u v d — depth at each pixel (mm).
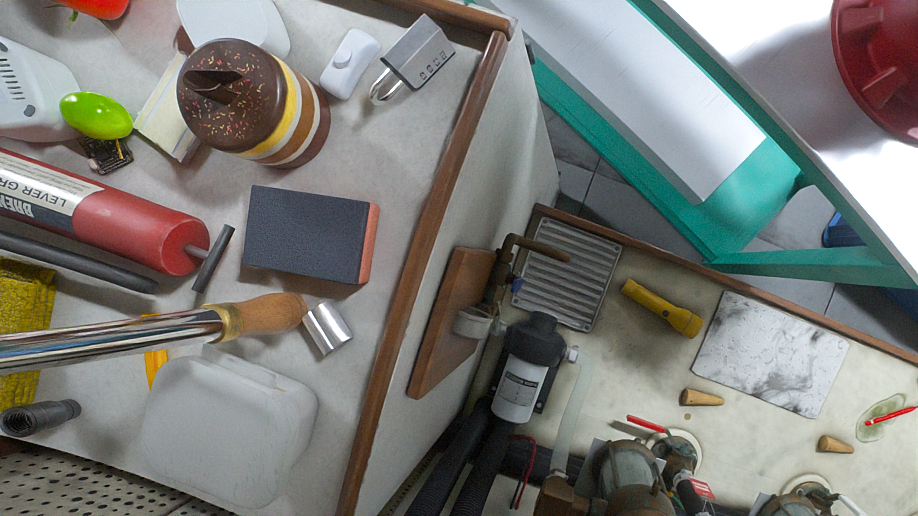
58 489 440
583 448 961
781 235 1301
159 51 379
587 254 913
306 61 380
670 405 949
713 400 930
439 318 457
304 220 367
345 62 360
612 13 997
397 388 439
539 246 646
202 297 405
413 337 434
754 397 947
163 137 380
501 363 925
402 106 386
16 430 388
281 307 366
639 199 1293
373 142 389
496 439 784
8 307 390
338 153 390
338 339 389
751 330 929
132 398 418
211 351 340
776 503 800
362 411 392
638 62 1011
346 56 361
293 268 372
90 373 415
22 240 351
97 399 418
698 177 1041
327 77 366
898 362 938
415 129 388
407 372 455
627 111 1024
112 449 424
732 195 1143
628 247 913
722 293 923
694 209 1148
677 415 952
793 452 961
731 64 407
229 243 399
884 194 420
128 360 413
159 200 395
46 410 393
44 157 391
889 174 417
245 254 371
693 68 1011
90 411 419
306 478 426
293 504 429
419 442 631
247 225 368
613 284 922
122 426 421
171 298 406
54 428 422
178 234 359
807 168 452
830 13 400
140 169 392
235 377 336
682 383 944
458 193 408
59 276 404
